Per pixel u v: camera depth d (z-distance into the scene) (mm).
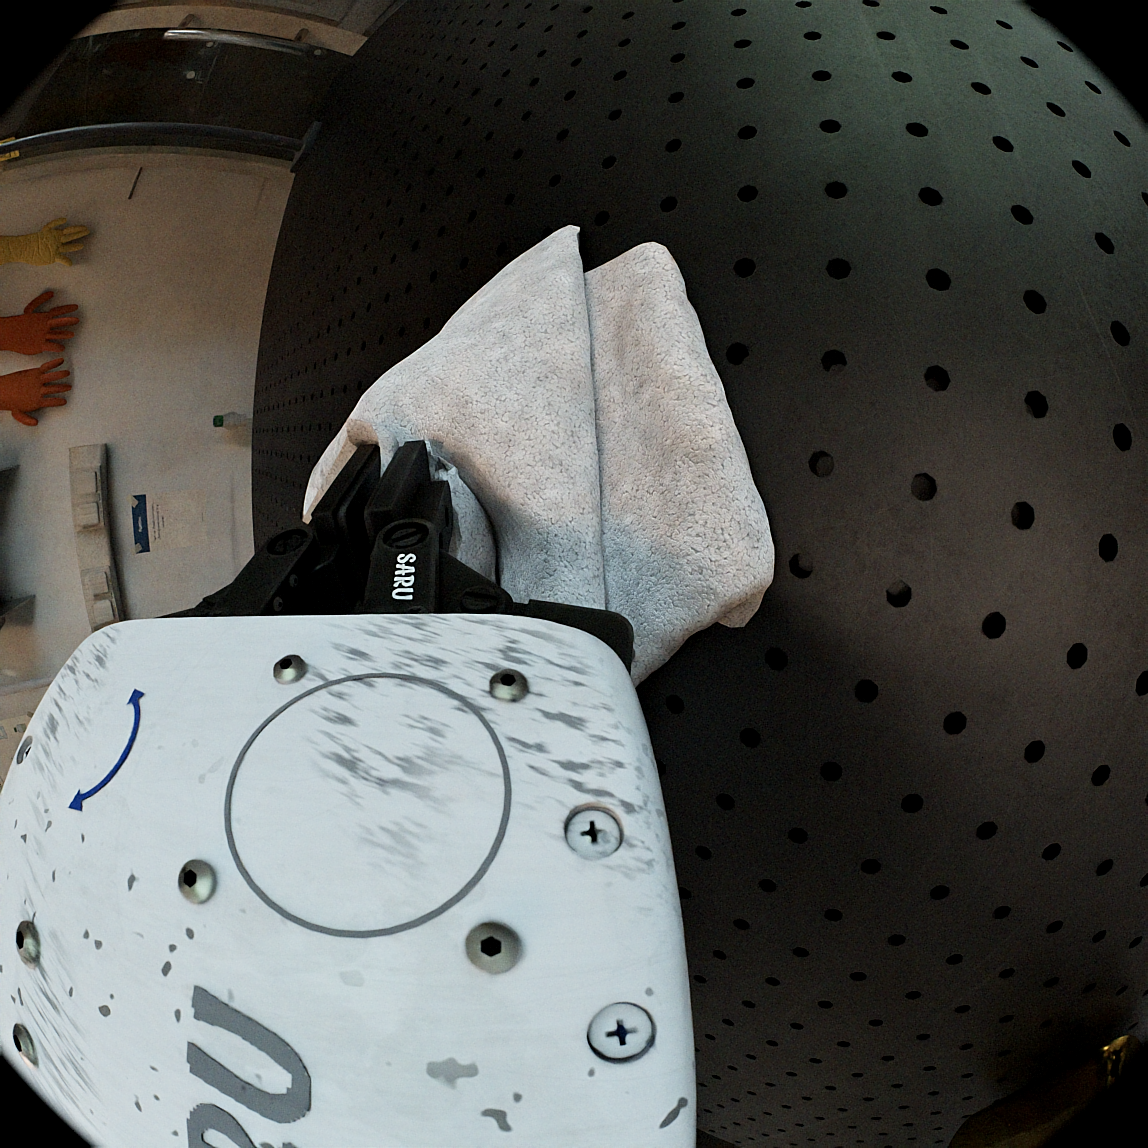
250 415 917
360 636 52
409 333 191
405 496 95
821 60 51
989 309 55
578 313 112
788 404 93
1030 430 56
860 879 92
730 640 113
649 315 99
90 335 499
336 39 257
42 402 435
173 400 741
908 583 81
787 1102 104
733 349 102
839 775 98
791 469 96
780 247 84
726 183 86
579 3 85
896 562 83
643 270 100
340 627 53
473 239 153
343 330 244
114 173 320
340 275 245
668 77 82
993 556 67
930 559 77
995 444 63
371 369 221
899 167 56
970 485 69
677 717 128
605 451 125
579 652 52
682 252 101
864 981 88
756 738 117
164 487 788
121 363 596
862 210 67
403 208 186
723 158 84
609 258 115
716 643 116
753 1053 118
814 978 101
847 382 83
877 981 85
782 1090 107
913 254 63
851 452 86
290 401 339
